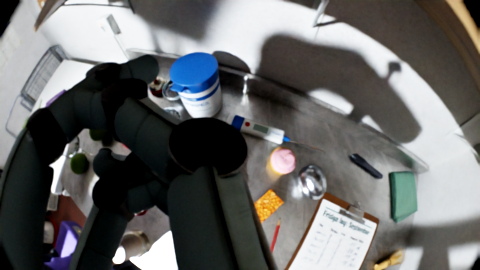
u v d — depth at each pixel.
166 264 0.288
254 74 0.411
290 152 0.341
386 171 0.373
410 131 0.286
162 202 0.058
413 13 0.088
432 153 0.273
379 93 0.269
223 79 0.444
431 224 0.221
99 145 0.387
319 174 0.311
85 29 0.396
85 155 0.351
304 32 0.242
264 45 0.314
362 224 0.318
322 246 0.306
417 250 0.227
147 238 0.307
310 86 0.364
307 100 0.380
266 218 0.325
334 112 0.370
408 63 0.167
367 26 0.169
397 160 0.382
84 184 0.340
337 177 0.370
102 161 0.058
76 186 0.335
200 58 0.310
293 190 0.359
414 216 0.322
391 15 0.123
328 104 0.376
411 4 0.078
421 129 0.253
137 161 0.064
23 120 0.559
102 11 0.297
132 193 0.054
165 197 0.059
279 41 0.289
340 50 0.242
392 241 0.292
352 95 0.320
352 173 0.373
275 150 0.360
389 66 0.203
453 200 0.158
